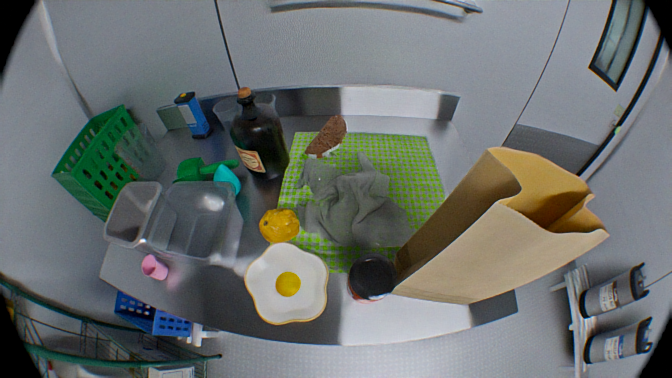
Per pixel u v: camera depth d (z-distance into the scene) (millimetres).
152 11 300
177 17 343
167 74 480
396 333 289
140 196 381
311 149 519
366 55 498
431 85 559
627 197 495
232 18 387
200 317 290
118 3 223
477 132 694
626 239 464
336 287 341
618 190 583
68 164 361
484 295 234
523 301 942
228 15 378
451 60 484
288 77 550
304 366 836
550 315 823
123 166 556
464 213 172
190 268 346
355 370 825
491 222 112
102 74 388
